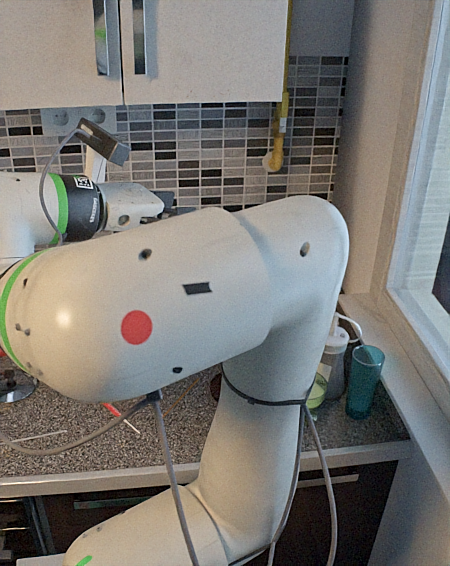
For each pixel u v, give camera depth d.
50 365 0.399
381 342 1.271
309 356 0.557
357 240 1.411
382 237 1.335
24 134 1.370
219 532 0.705
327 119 1.455
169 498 0.727
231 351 0.465
